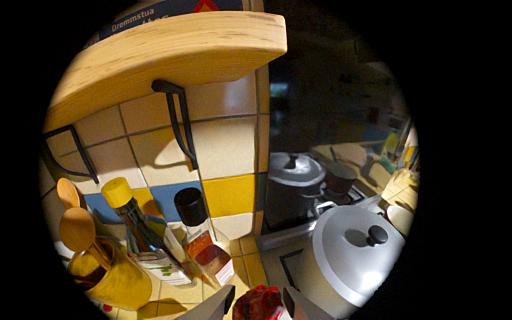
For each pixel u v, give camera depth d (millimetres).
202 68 76
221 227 319
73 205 164
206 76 109
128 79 59
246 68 88
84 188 215
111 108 158
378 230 134
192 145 200
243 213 303
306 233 346
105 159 196
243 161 236
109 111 159
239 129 207
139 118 176
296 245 352
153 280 251
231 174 246
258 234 358
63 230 74
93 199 234
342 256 147
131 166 211
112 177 215
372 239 132
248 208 296
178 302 211
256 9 117
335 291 115
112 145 187
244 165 240
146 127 184
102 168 203
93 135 170
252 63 73
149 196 247
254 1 110
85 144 174
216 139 210
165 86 89
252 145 223
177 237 323
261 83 175
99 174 207
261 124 207
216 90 174
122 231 295
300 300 53
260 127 210
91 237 108
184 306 204
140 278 207
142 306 186
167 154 211
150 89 117
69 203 160
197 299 220
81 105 70
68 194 160
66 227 76
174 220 289
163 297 217
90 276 157
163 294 224
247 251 322
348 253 146
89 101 71
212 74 103
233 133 209
